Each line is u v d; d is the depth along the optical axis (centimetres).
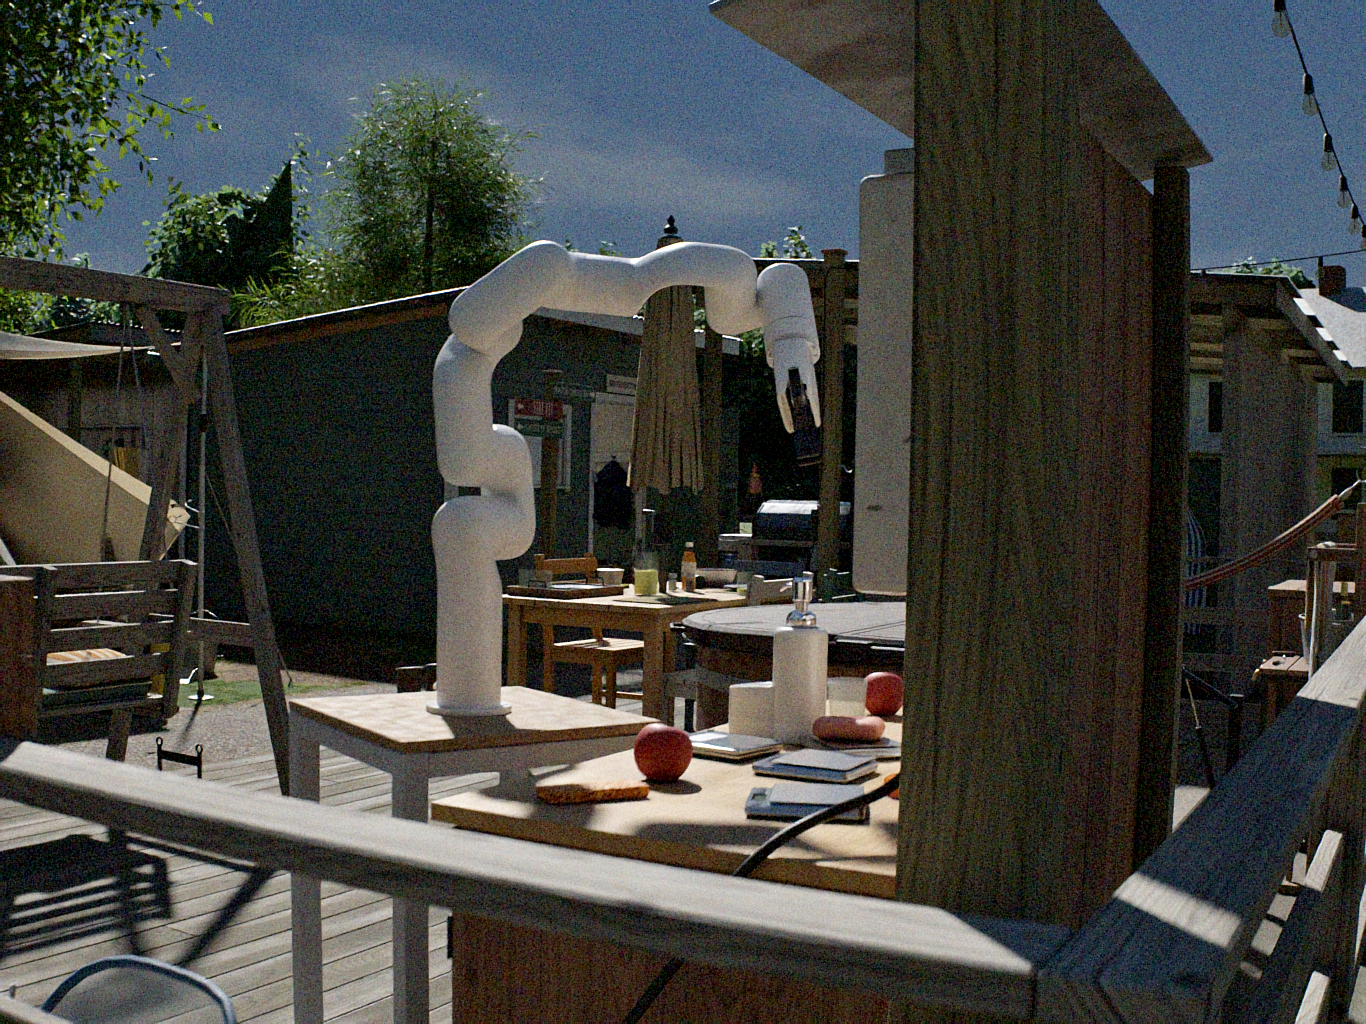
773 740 190.2
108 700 468.7
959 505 90.3
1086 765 180.1
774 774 173.9
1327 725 158.2
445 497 1144.2
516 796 159.3
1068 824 173.6
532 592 621.9
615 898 87.7
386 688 859.4
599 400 1322.3
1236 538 798.9
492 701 209.9
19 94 1378.1
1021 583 88.3
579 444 1297.5
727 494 1367.8
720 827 146.7
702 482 665.1
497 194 2916.9
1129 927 81.9
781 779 172.5
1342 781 213.3
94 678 456.9
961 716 90.3
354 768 609.3
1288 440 1024.9
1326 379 1237.0
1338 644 500.8
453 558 207.4
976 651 89.8
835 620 383.8
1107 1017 72.3
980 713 89.7
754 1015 137.6
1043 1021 74.1
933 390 91.0
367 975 346.4
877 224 146.0
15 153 1396.5
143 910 388.2
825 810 137.5
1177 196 205.5
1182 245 205.4
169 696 482.8
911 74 158.2
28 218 1435.9
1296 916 166.0
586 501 1310.6
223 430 506.3
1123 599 194.8
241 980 336.6
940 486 90.9
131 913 384.6
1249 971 353.4
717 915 84.5
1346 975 212.4
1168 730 207.3
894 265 145.1
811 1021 134.5
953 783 90.6
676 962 136.3
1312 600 444.5
